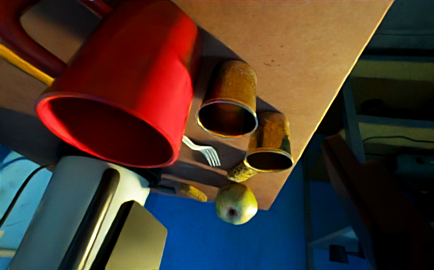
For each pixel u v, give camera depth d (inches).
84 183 12.49
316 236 46.22
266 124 8.46
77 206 11.99
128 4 5.35
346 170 2.64
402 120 32.43
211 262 44.68
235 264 44.28
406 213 2.32
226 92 6.13
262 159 9.40
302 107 8.41
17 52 3.89
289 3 5.41
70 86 3.87
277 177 14.28
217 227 48.14
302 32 5.96
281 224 47.79
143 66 4.45
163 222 49.25
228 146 11.89
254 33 6.21
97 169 12.91
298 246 45.41
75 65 4.24
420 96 44.22
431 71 39.42
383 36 40.55
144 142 6.63
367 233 2.19
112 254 3.49
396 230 1.97
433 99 43.64
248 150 8.41
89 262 11.61
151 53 4.68
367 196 2.30
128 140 6.61
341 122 54.39
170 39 5.18
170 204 51.29
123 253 3.67
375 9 5.24
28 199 20.39
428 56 42.54
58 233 11.39
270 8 5.57
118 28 4.80
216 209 15.25
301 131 9.70
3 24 3.70
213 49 6.88
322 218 48.01
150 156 6.32
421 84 41.90
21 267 10.86
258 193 17.49
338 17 5.50
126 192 13.50
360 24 5.56
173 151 5.08
